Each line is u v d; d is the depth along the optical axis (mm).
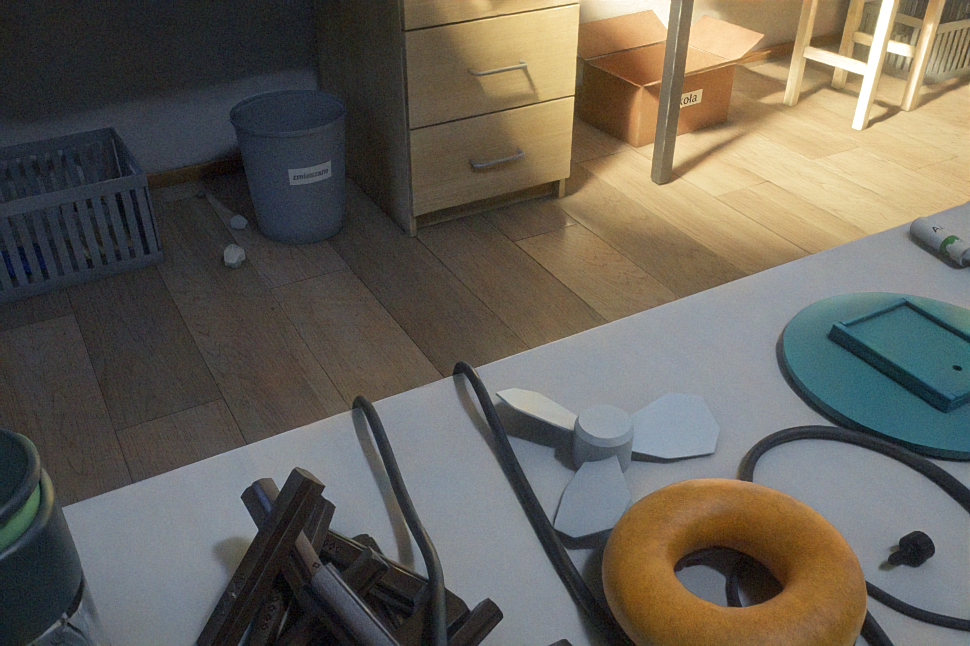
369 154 2262
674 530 387
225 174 2460
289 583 368
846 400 491
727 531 396
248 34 2319
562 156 2255
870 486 452
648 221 2243
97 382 1713
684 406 479
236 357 1778
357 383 1711
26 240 1893
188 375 1731
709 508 395
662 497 400
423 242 2156
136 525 430
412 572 380
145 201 1985
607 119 2676
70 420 1623
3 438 312
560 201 2332
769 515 390
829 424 490
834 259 634
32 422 1619
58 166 2141
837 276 616
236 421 1621
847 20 2889
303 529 395
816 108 2860
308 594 334
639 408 501
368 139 2239
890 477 457
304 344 1814
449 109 2028
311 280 2014
